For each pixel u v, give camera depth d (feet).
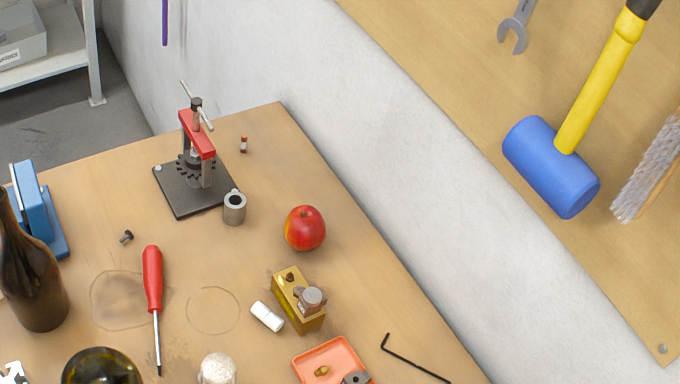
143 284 2.811
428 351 2.847
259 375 2.617
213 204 3.174
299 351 2.734
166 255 2.946
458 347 2.888
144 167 3.298
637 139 1.705
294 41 3.533
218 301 2.832
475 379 2.780
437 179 2.757
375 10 2.688
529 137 1.840
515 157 1.881
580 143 1.921
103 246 2.905
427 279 3.079
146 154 3.364
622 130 1.748
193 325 2.721
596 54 1.746
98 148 7.196
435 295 3.058
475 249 2.664
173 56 5.779
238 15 4.123
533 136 1.836
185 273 2.899
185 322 2.722
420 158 2.822
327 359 2.721
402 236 3.165
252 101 4.358
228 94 4.743
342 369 2.699
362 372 2.625
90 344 2.541
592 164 1.901
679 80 1.498
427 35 2.438
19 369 1.570
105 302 2.702
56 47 7.271
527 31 1.849
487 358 2.815
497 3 2.046
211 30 4.664
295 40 3.519
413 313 2.981
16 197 2.697
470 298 2.802
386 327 2.901
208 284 2.883
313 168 3.521
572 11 1.771
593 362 2.183
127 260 2.881
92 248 2.883
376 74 2.919
